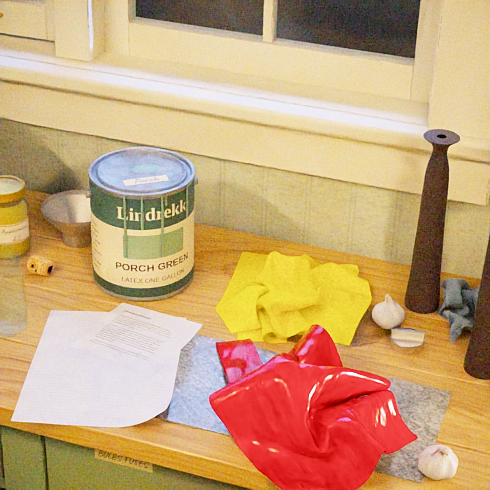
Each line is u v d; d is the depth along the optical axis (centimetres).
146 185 186.8
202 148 209.1
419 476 157.8
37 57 215.2
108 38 217.6
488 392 174.6
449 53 185.7
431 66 199.8
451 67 186.7
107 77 208.2
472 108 188.7
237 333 185.7
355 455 156.5
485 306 171.9
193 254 196.9
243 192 212.7
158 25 213.9
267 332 182.0
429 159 181.3
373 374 167.3
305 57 206.6
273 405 157.7
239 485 160.5
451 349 183.7
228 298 194.0
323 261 205.3
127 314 188.7
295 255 206.8
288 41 208.9
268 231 214.8
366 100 202.9
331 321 189.0
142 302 192.5
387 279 200.9
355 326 187.4
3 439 177.1
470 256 203.7
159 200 184.0
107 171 190.6
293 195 209.6
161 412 167.8
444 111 190.5
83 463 173.9
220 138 206.9
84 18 210.2
